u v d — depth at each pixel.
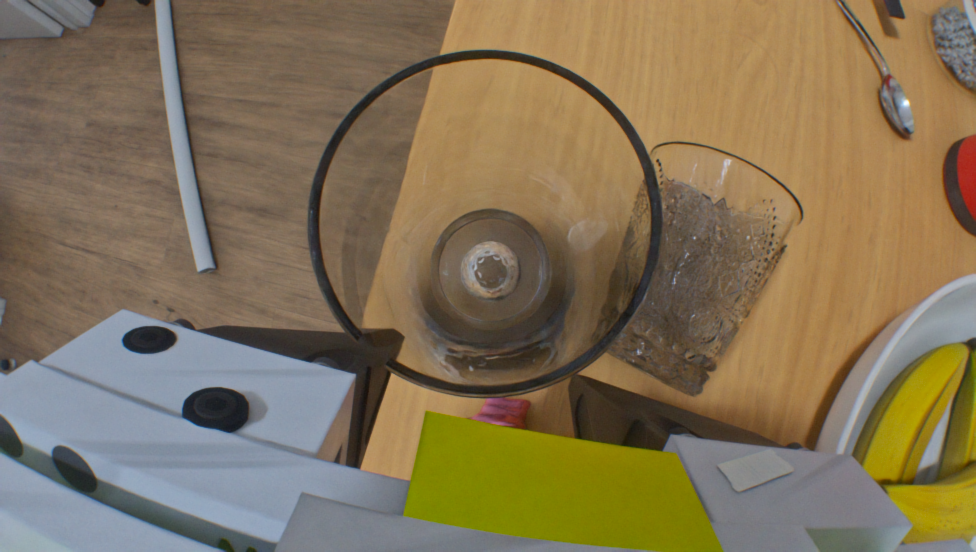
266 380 0.062
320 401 0.061
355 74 1.230
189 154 1.196
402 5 1.247
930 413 0.195
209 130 1.230
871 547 0.057
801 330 0.258
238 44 1.254
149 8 1.284
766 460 0.069
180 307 1.185
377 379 0.098
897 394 0.210
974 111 0.267
